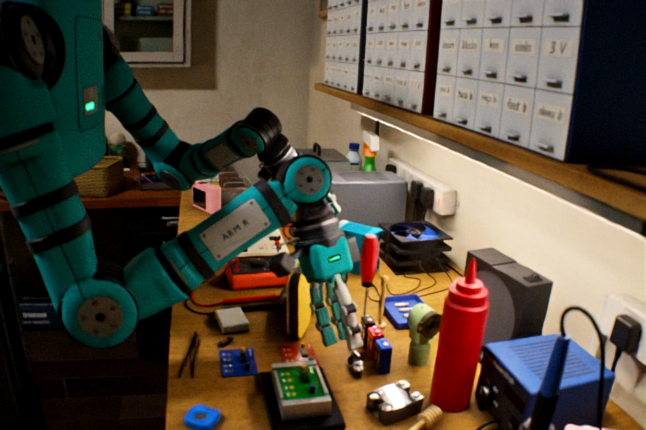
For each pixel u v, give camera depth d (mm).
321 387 643
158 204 1913
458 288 614
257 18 2413
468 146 702
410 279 1053
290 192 669
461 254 1124
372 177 1267
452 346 621
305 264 709
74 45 656
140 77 2358
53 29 591
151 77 2372
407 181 1314
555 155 535
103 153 822
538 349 639
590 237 728
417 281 1045
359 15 1172
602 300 685
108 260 2588
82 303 582
